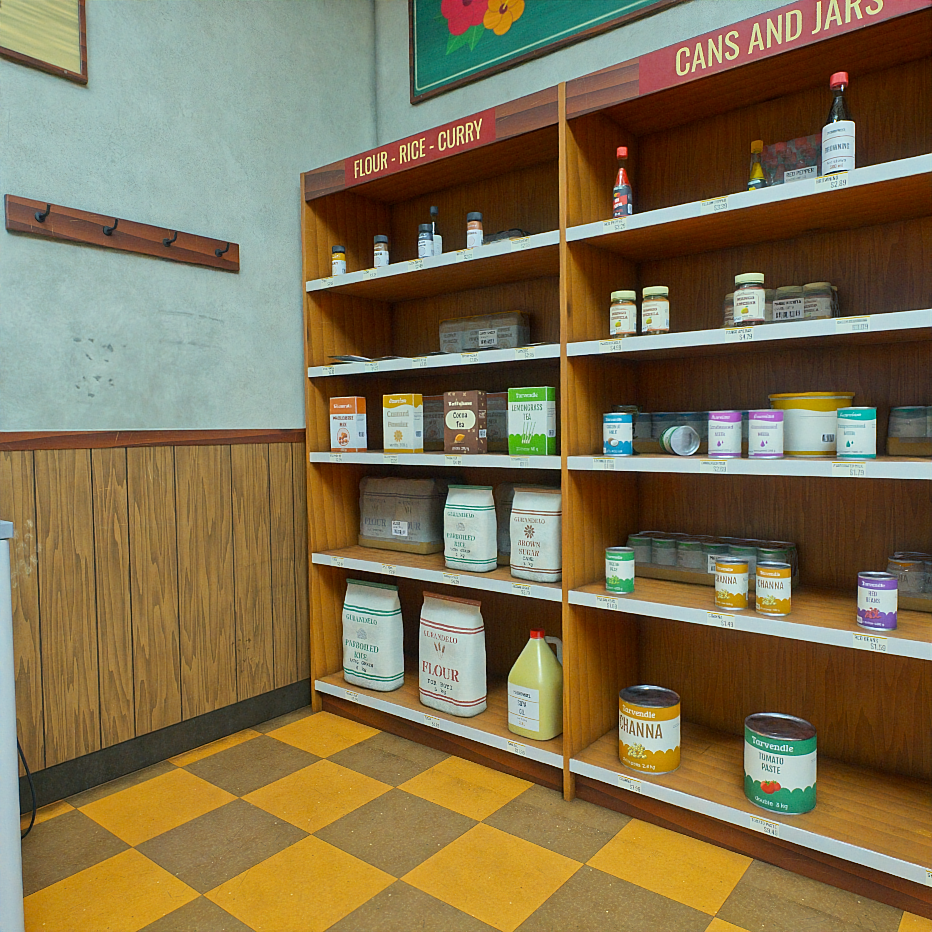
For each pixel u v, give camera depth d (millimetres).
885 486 1887
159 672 2282
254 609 2550
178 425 2317
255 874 1700
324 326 2670
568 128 1946
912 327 1466
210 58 2383
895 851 1551
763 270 2051
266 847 1809
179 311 2314
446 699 2332
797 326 1598
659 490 2269
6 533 1328
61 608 2052
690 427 1906
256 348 2539
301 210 2599
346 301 2750
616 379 2183
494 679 2642
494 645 2690
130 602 2206
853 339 1783
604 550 2142
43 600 2015
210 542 2412
